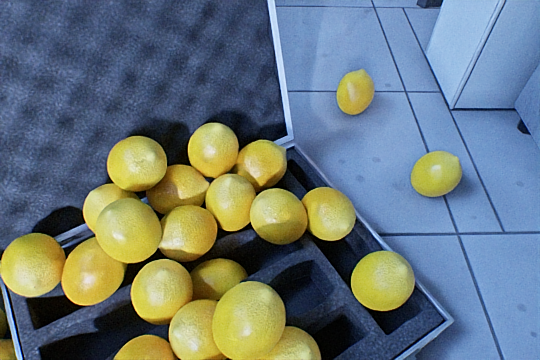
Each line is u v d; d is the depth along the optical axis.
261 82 0.539
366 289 0.420
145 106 0.475
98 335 0.458
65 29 0.399
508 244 0.556
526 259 0.542
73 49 0.416
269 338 0.330
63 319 0.423
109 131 0.470
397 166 0.640
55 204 0.470
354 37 0.865
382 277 0.410
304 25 0.890
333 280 0.458
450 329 0.481
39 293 0.412
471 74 0.670
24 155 0.429
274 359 0.351
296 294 0.495
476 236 0.563
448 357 0.461
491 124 0.706
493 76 0.673
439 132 0.690
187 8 0.452
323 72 0.786
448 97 0.733
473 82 0.682
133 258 0.401
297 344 0.356
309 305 0.486
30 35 0.391
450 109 0.730
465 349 0.467
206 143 0.472
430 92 0.759
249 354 0.332
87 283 0.404
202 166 0.484
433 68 0.792
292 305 0.486
